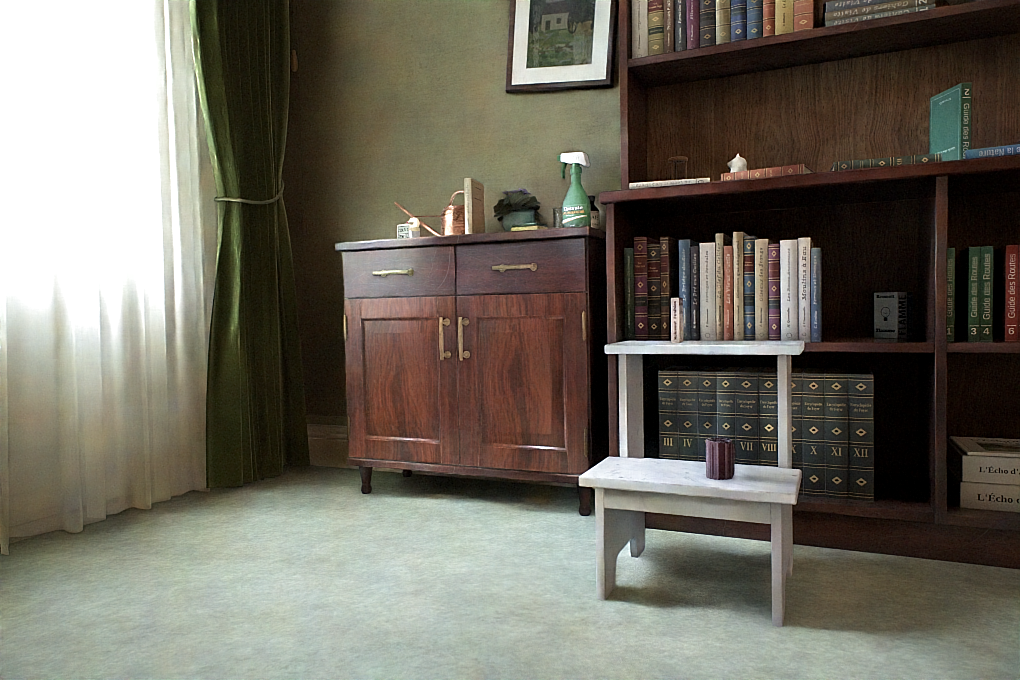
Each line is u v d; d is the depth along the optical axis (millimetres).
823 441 1771
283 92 2627
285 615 1420
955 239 1910
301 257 2807
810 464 1782
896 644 1256
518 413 2077
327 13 2709
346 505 2213
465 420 2146
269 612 1436
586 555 1725
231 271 2391
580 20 2299
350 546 1826
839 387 1749
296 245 2814
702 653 1232
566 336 2008
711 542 1803
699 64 2006
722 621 1355
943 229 1599
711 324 1874
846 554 1704
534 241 2034
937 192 1600
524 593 1503
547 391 2039
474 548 1791
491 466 2118
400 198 2617
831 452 1763
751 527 1817
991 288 1644
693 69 2047
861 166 1672
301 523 2035
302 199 2793
